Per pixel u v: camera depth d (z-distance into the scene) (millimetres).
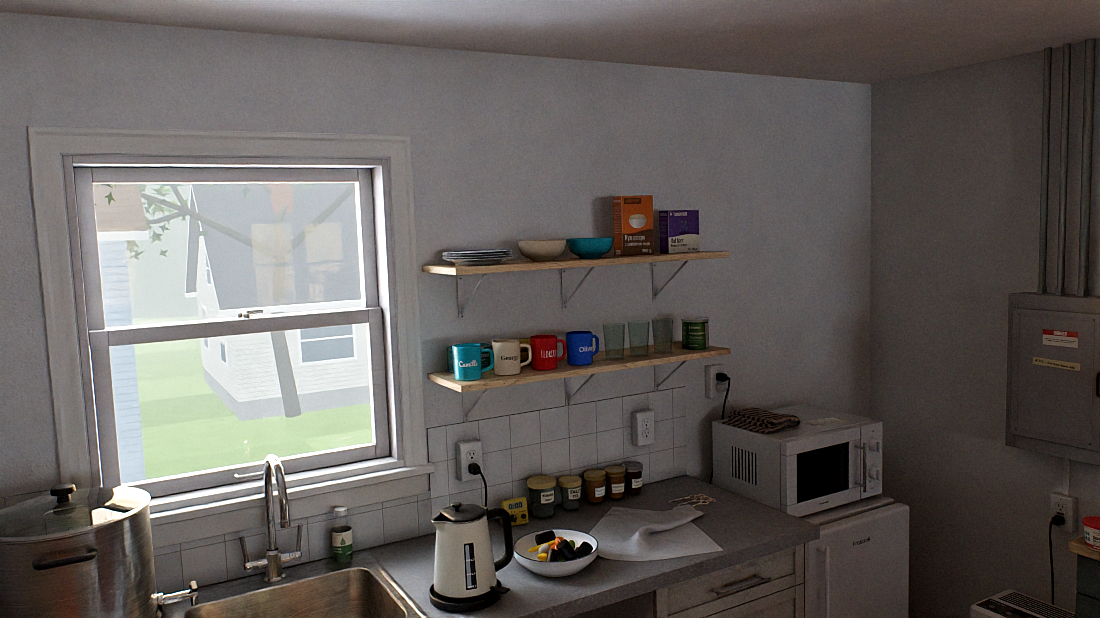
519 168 2543
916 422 3256
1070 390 2633
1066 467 2753
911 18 2215
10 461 1925
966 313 3036
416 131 2368
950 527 3162
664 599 2201
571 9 2003
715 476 2903
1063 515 2750
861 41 2489
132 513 1707
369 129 2299
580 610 2017
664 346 2792
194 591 1840
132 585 1709
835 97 3219
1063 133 2646
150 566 1779
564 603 1992
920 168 3153
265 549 2226
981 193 2949
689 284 2914
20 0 1774
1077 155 2658
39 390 1944
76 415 1975
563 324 2662
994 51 2718
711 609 2290
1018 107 2811
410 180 2349
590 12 2037
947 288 3094
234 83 2114
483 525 1999
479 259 2258
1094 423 2578
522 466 2612
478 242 2491
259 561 2149
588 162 2668
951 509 3152
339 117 2255
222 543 2169
